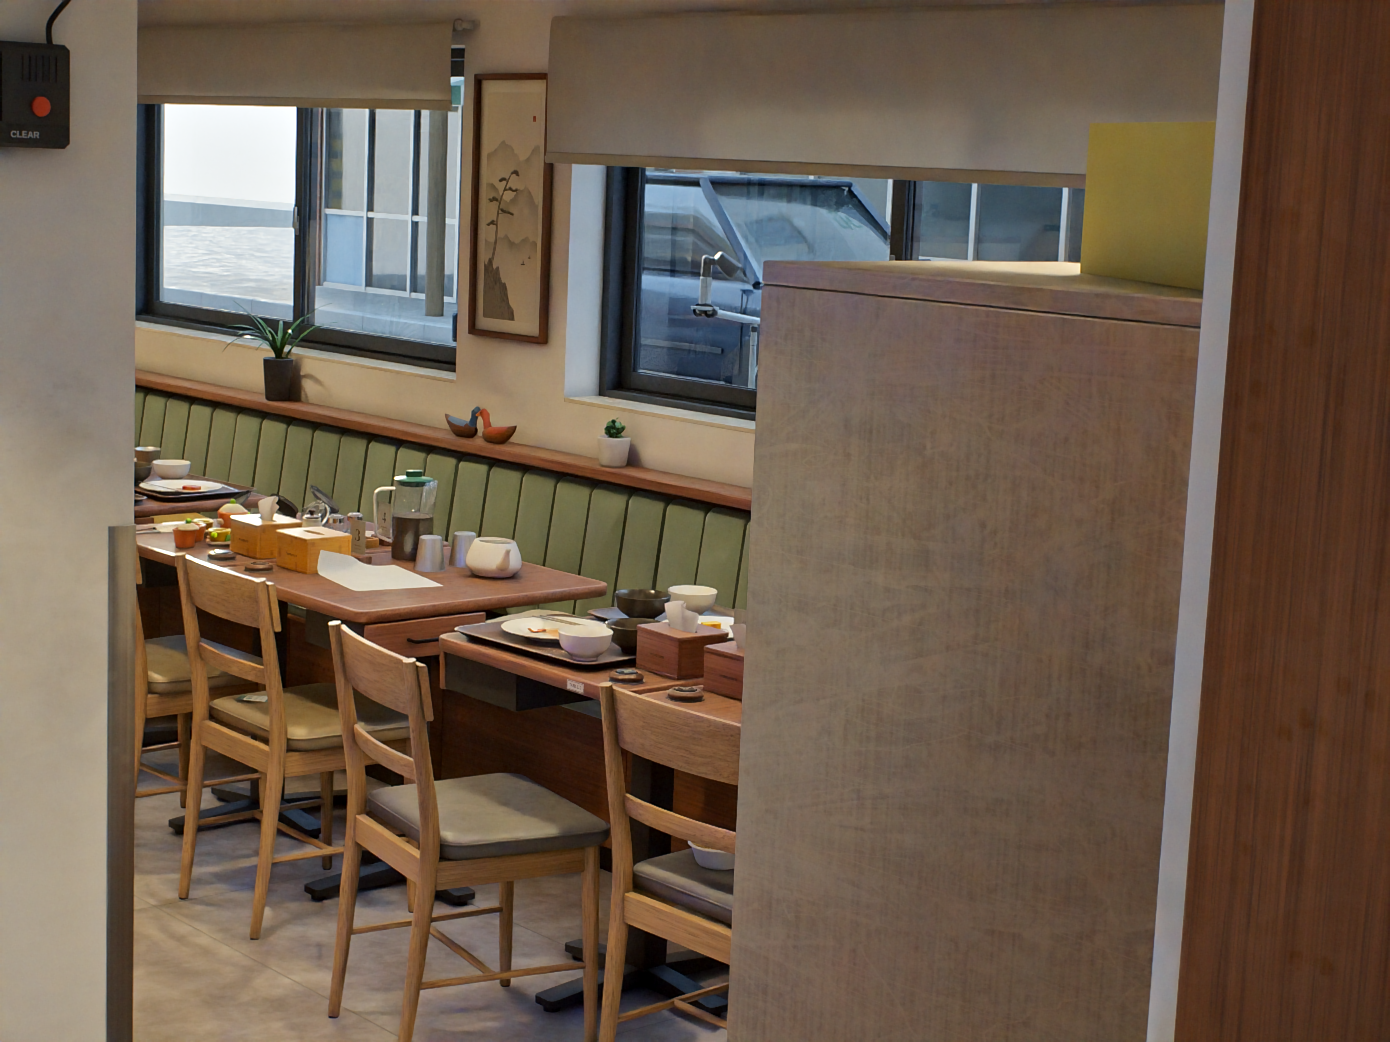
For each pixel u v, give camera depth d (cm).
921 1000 189.6
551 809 456.9
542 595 533.7
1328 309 138.8
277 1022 463.9
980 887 184.0
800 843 199.1
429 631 513.9
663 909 413.5
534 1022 469.8
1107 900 174.5
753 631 201.7
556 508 622.7
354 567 551.2
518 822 446.9
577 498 616.8
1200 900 148.8
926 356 184.4
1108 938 174.7
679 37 582.1
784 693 199.3
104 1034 290.4
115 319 277.6
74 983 286.6
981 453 180.8
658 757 405.1
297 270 758.1
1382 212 135.6
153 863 561.9
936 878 187.5
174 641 593.4
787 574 198.0
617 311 641.1
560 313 635.6
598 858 451.0
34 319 270.9
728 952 401.7
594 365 642.4
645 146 594.7
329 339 746.8
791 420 196.3
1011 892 181.6
